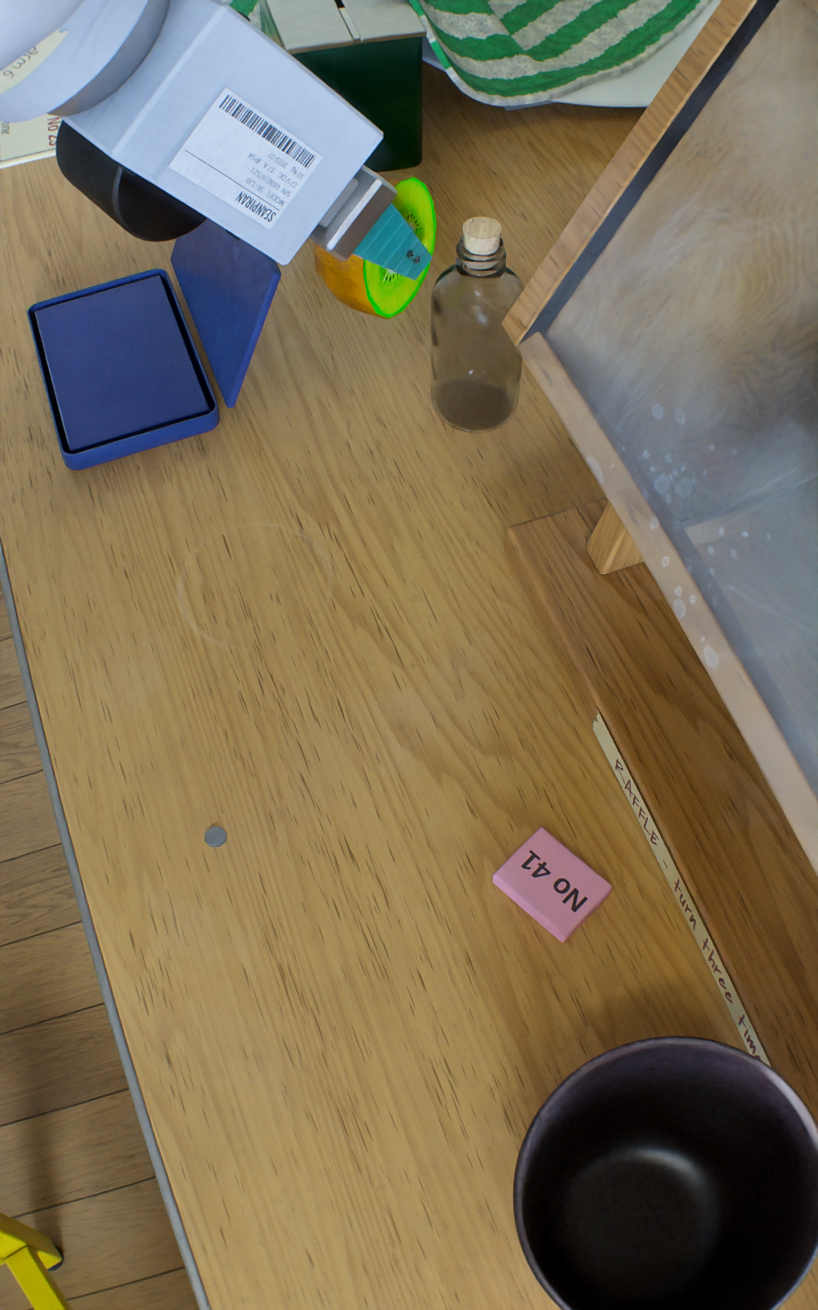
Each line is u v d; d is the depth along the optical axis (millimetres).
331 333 594
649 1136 385
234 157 357
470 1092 405
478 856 451
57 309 594
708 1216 373
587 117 693
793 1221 329
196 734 479
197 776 470
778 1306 300
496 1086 406
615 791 464
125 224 376
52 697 489
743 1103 352
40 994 1135
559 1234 371
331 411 566
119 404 558
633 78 684
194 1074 410
